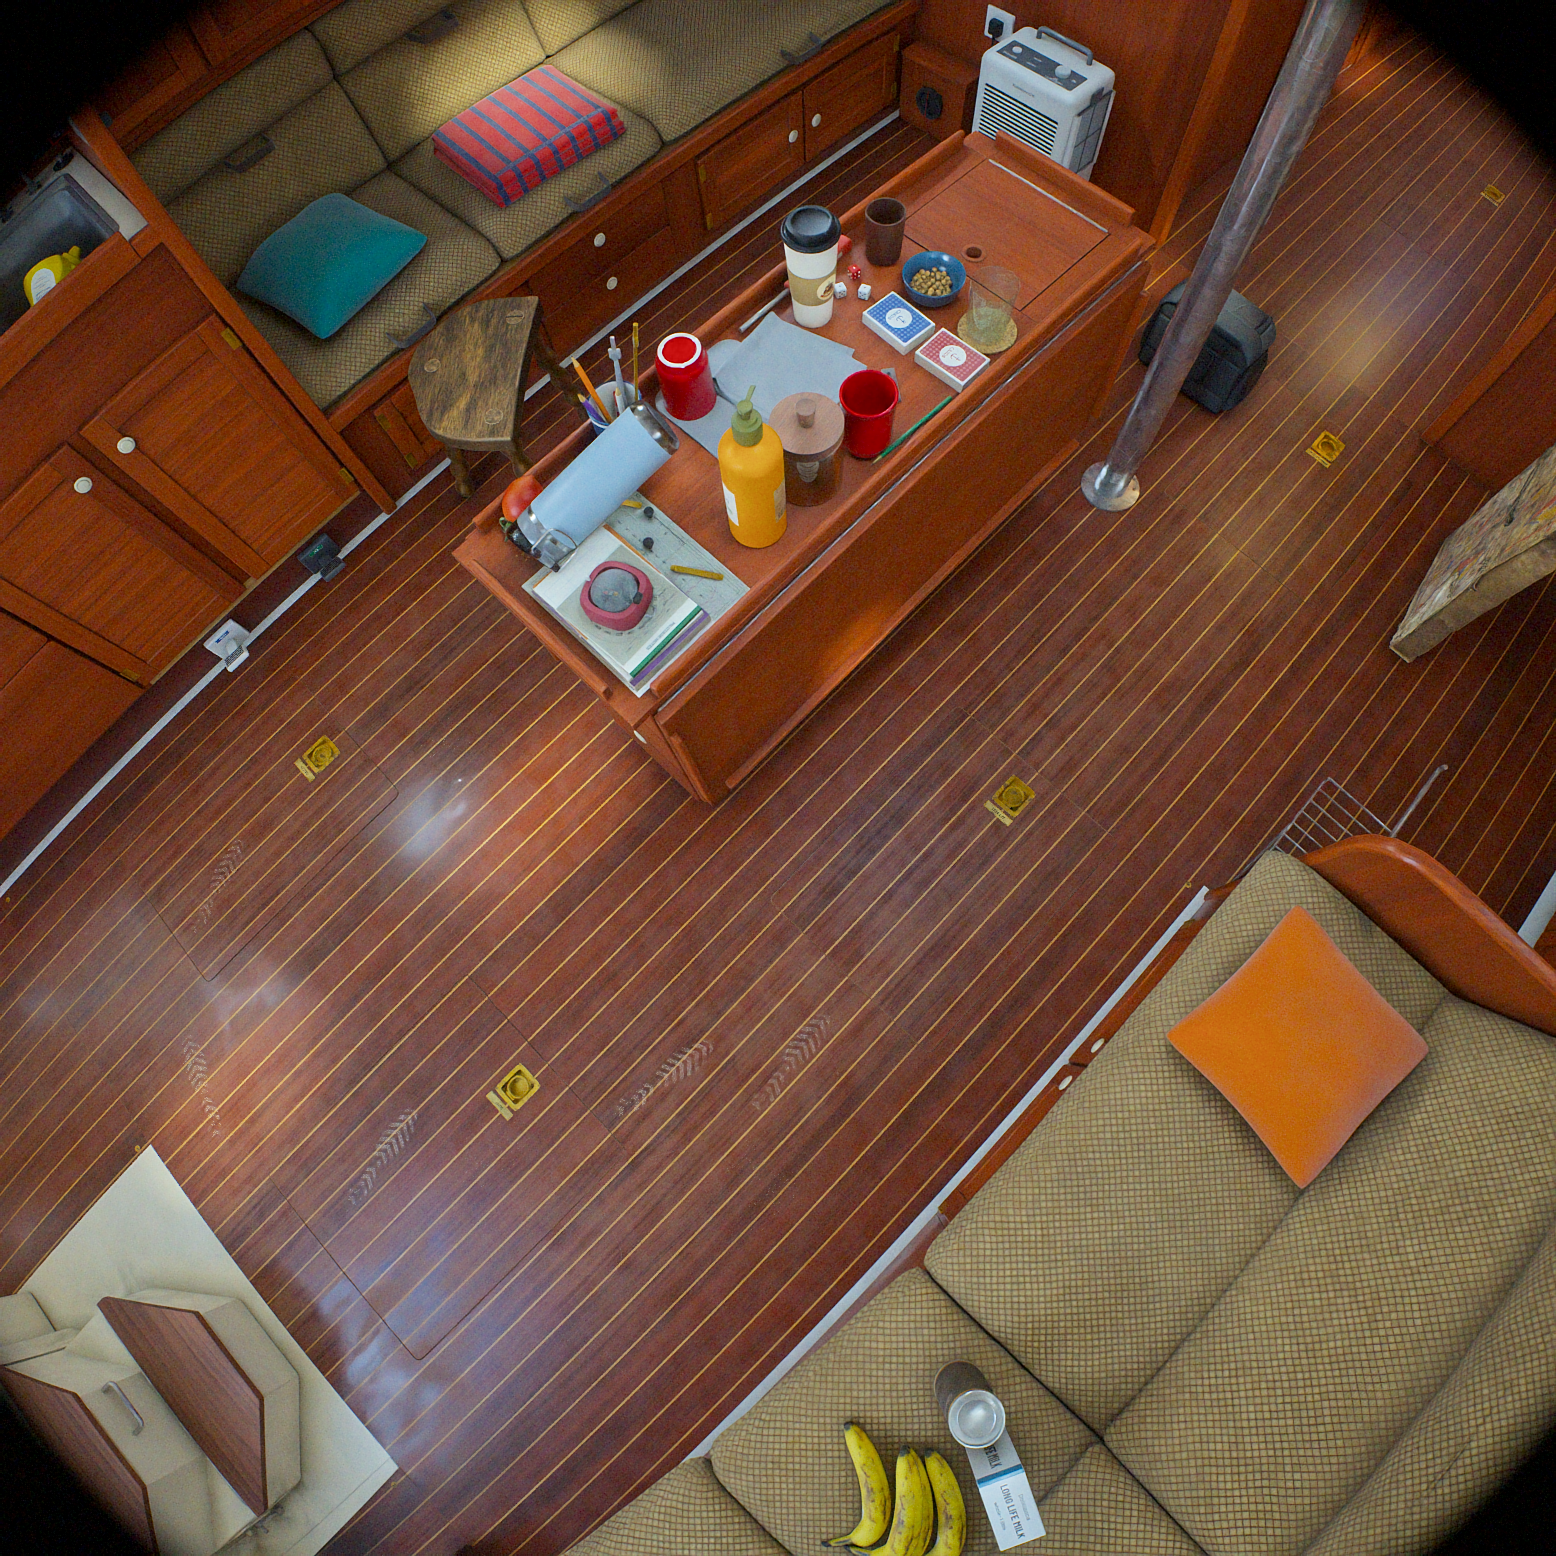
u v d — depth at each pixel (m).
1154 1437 1.093
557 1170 1.669
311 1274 1.630
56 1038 1.772
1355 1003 1.186
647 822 1.844
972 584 1.956
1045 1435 1.156
